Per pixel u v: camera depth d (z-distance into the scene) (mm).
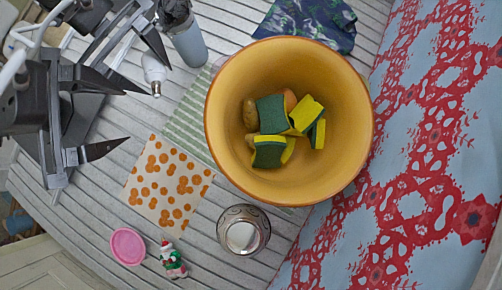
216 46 664
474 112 195
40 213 622
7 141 1237
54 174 180
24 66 83
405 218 249
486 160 159
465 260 136
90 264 604
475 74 207
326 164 475
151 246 612
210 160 630
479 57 204
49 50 178
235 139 559
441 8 331
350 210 406
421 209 228
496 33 176
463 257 140
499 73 165
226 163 380
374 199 345
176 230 616
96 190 626
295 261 525
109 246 611
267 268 608
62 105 612
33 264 536
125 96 663
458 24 265
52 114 183
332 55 392
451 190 194
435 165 237
